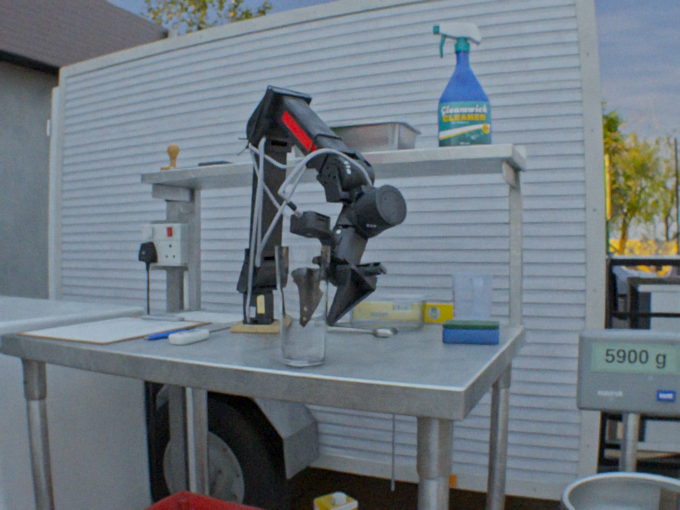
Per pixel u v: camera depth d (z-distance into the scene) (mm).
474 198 1607
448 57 1633
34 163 3834
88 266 2255
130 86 2159
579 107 1479
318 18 1805
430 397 658
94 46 3957
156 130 2096
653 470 1691
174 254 1517
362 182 900
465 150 1028
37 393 1010
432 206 1658
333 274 851
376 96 1727
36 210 3860
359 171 895
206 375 793
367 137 1145
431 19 1651
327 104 1799
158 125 2092
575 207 1489
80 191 2277
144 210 2121
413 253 1684
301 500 2265
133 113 2150
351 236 859
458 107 1103
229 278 1956
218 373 784
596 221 1462
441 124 1119
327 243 853
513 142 1557
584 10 1461
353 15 1757
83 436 1361
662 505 2036
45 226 3935
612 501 877
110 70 2207
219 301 1975
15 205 3697
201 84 2007
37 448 1010
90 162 2253
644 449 1717
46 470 1019
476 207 1604
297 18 1837
